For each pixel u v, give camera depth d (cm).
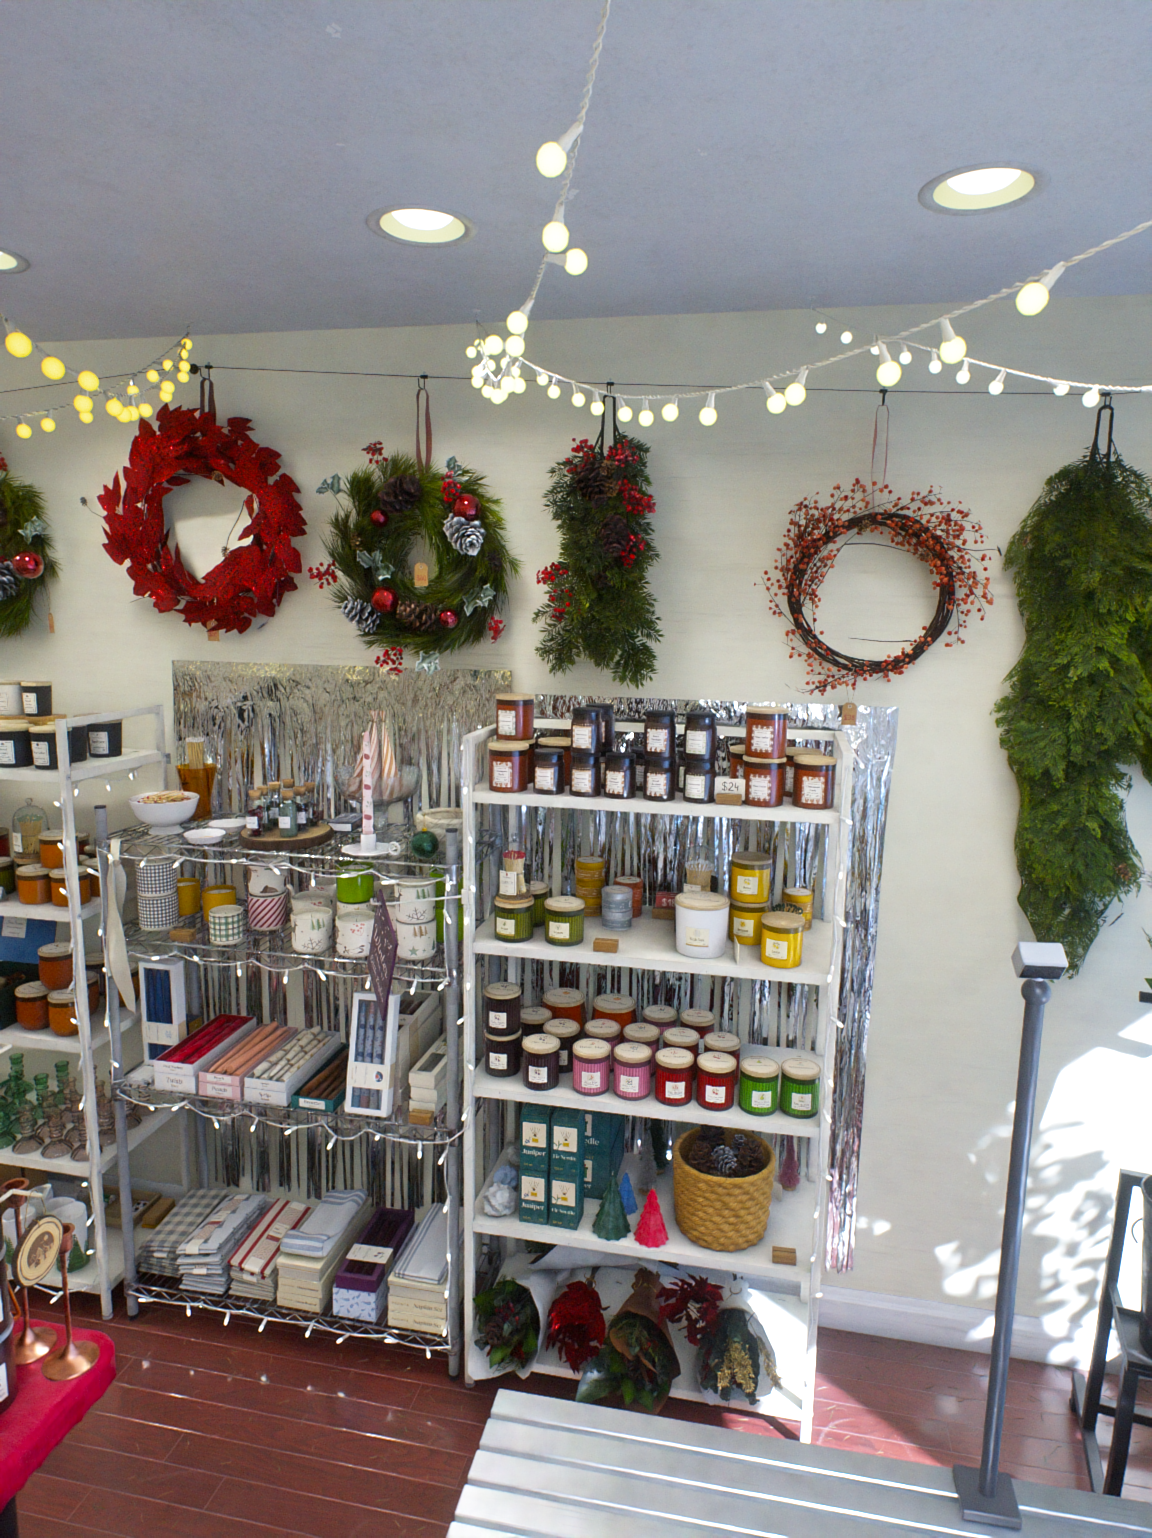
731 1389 205.2
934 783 219.3
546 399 223.9
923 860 222.4
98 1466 201.1
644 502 208.6
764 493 217.1
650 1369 206.6
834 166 142.5
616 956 199.3
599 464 211.0
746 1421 215.1
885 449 210.5
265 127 133.9
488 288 199.8
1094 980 218.7
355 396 233.1
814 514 208.7
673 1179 214.8
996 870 219.4
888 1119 233.6
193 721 254.8
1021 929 220.3
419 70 119.0
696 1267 249.5
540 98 125.0
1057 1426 215.3
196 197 157.5
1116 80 118.4
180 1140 269.5
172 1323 241.3
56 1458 202.8
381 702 242.9
